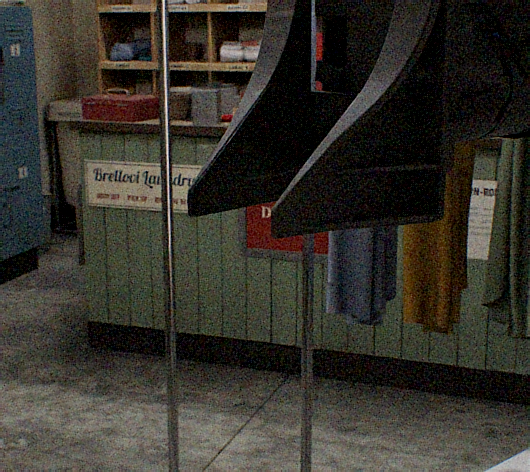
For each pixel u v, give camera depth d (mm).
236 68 5143
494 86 455
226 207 429
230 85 3730
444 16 389
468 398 3334
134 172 3601
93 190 3682
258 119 434
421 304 1797
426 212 407
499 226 1701
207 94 3421
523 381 3259
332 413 3216
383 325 3390
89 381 3504
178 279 3644
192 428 3106
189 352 3703
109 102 3592
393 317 3370
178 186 3548
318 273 3434
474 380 3320
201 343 3675
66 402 3317
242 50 5188
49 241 5435
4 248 4670
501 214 1690
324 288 3438
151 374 3569
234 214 3500
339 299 1848
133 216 3652
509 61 465
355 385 3454
